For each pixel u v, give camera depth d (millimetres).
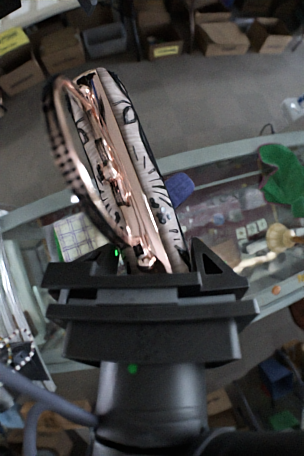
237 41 1250
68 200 476
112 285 94
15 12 672
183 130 1428
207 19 1276
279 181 450
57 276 101
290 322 1462
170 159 494
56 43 1148
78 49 1231
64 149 56
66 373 1464
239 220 855
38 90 1413
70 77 1413
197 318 79
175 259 135
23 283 706
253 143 475
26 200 1434
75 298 108
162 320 80
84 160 1430
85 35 1401
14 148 1424
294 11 1390
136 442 51
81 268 103
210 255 131
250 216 913
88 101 110
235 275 117
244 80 1418
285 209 1442
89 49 1406
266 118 1426
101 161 128
